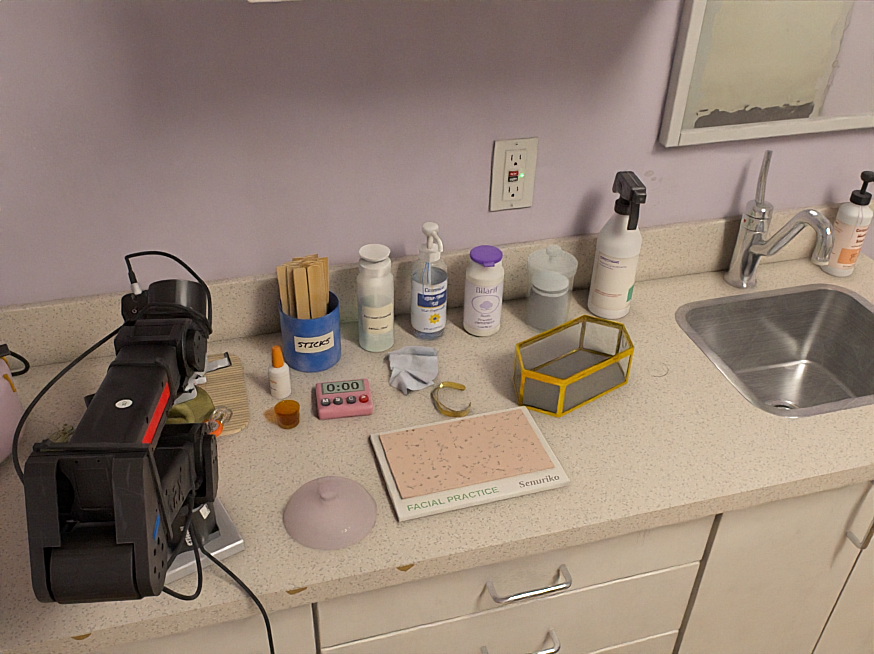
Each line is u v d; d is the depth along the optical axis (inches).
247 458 41.74
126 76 40.60
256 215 46.65
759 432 44.19
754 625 50.68
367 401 44.47
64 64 39.53
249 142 44.17
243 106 43.01
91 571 23.95
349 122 45.08
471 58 44.95
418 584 39.49
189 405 44.58
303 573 36.03
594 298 52.43
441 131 46.89
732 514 43.23
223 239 46.92
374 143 46.17
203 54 41.02
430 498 39.21
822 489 42.45
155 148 42.97
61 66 39.54
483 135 47.76
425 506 38.78
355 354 49.07
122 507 23.89
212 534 36.42
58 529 23.80
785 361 58.75
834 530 46.97
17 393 42.20
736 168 54.16
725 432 44.13
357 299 48.02
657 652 49.56
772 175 55.33
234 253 47.60
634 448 42.96
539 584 42.24
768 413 45.49
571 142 49.63
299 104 43.76
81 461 24.04
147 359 29.87
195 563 35.66
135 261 46.19
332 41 42.39
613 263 50.31
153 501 24.86
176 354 31.68
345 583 36.18
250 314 49.43
